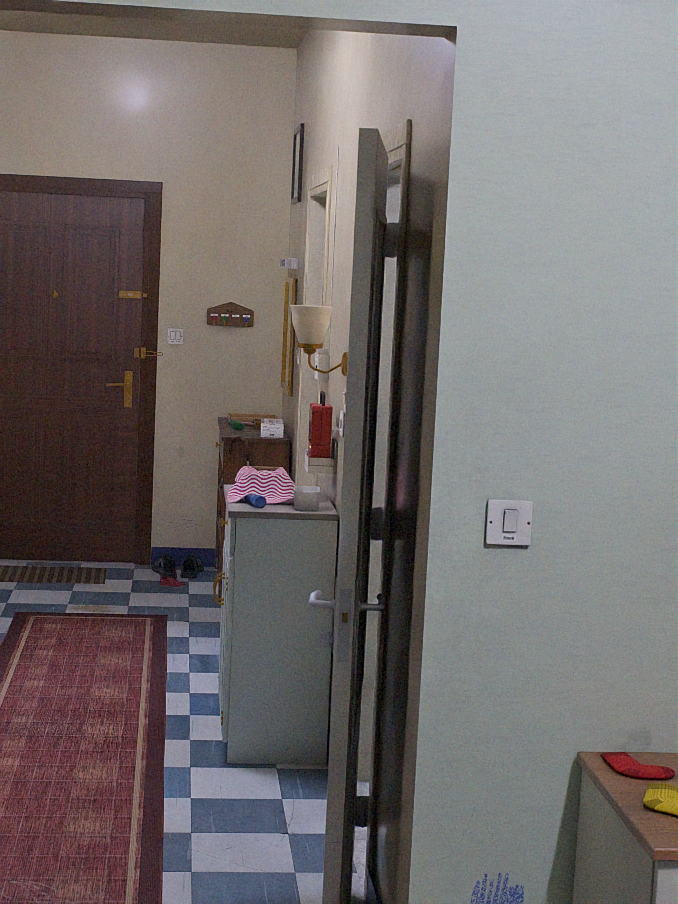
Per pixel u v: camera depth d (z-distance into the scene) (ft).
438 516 9.354
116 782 16.680
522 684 9.550
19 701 19.457
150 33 26.292
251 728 17.479
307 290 23.330
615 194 9.200
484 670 9.513
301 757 17.584
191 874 14.367
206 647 22.581
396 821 12.457
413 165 12.750
